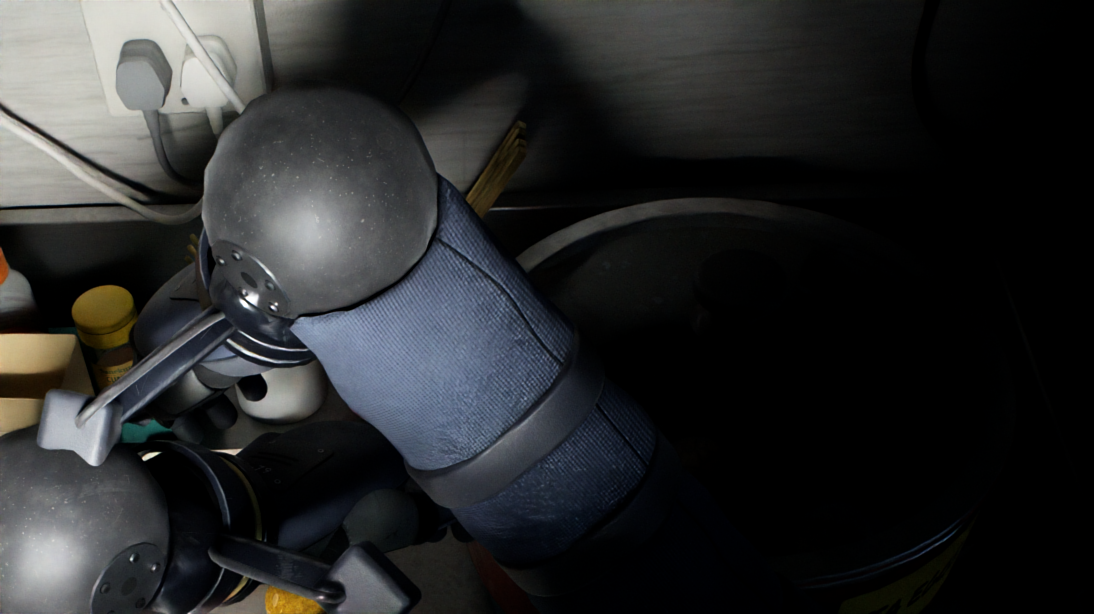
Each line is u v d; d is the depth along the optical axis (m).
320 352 0.389
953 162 0.824
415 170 0.363
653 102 0.812
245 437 0.902
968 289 0.824
